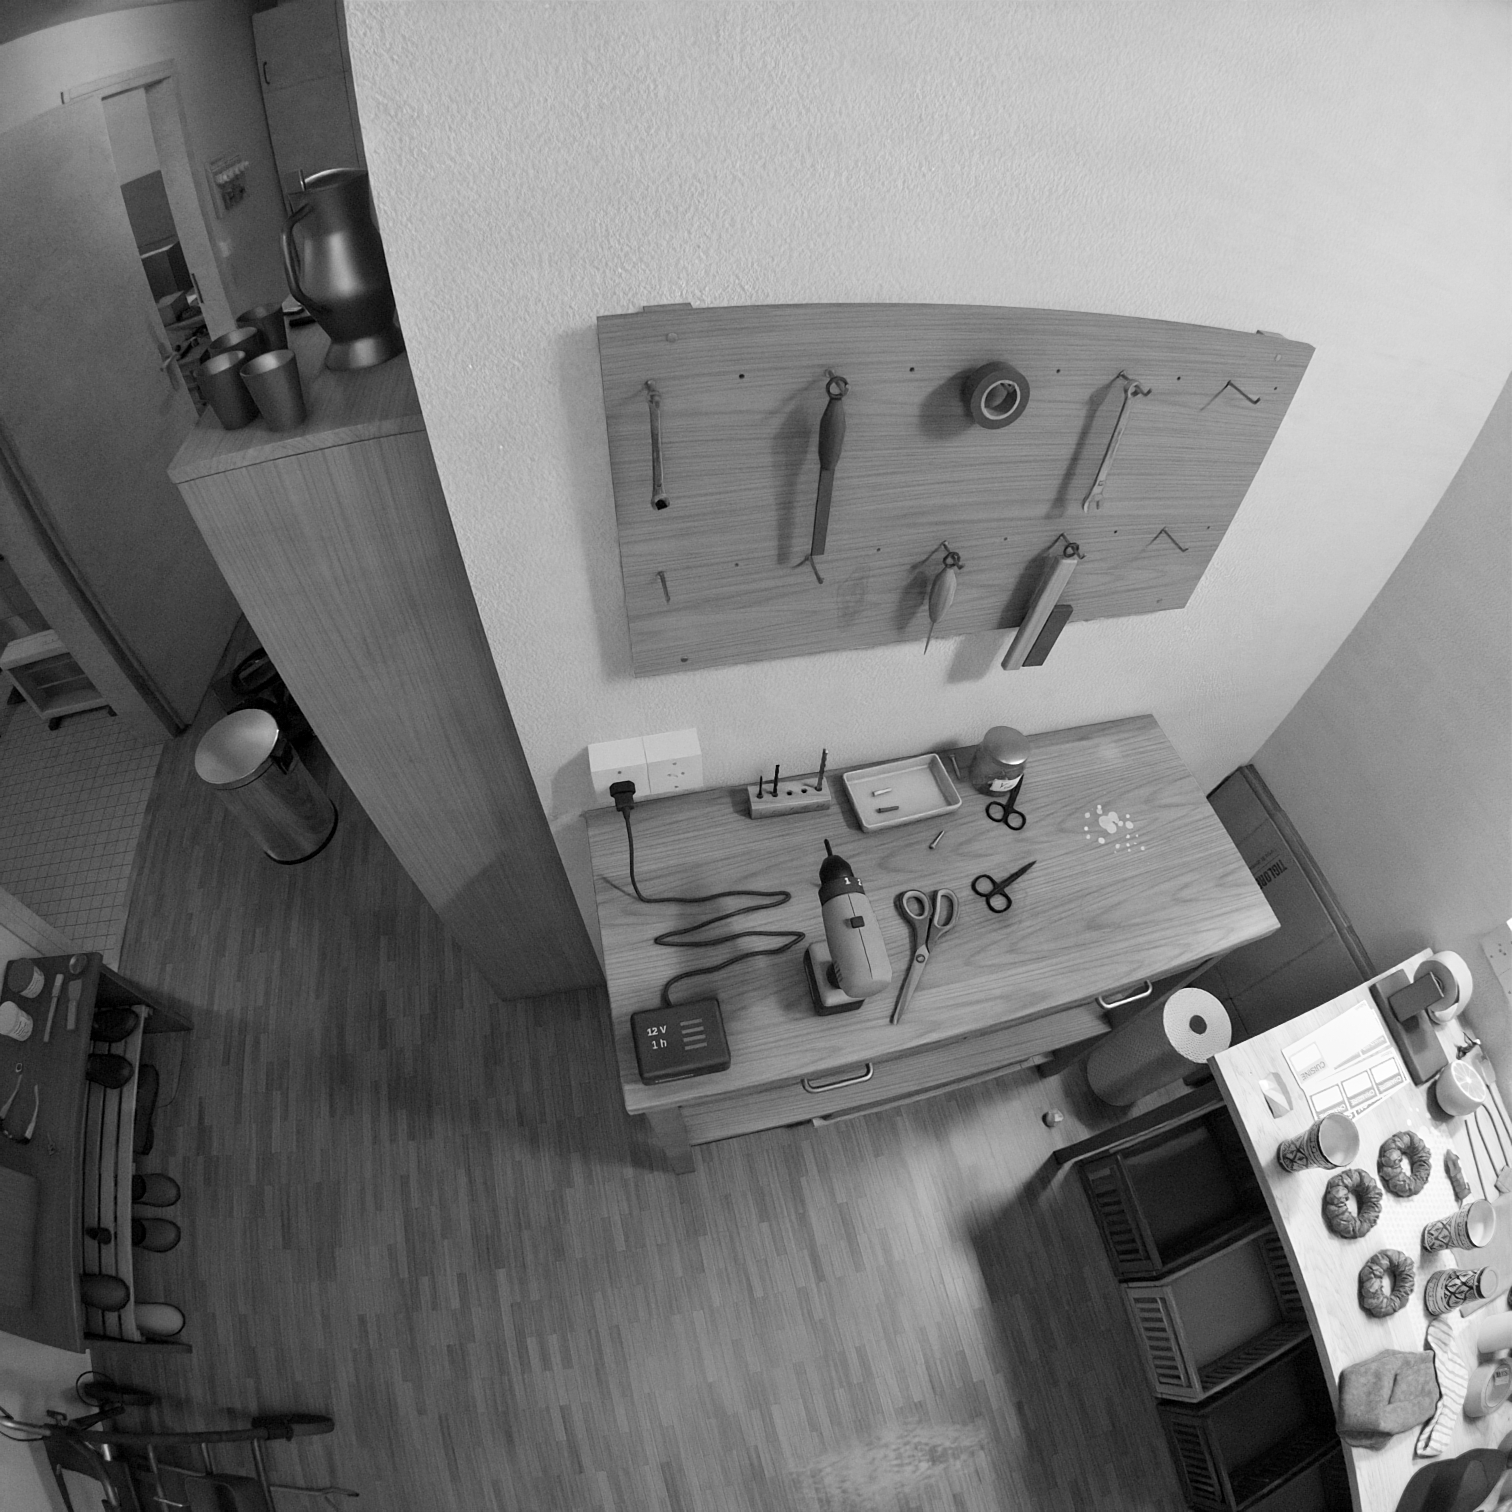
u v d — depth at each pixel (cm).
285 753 176.3
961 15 40.7
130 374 180.5
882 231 55.0
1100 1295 138.4
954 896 101.0
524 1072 168.3
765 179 49.9
